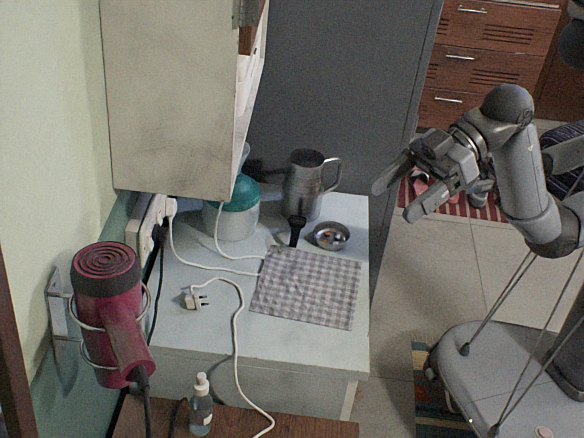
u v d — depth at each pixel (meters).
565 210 1.274
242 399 1.379
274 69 1.580
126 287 0.858
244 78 1.250
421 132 3.654
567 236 1.252
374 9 1.481
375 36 1.516
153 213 1.308
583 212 1.274
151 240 1.288
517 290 2.803
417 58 1.539
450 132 1.045
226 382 1.352
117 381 0.946
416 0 1.463
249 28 0.949
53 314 0.905
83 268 0.853
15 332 0.666
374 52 1.538
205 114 1.032
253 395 1.369
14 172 0.736
